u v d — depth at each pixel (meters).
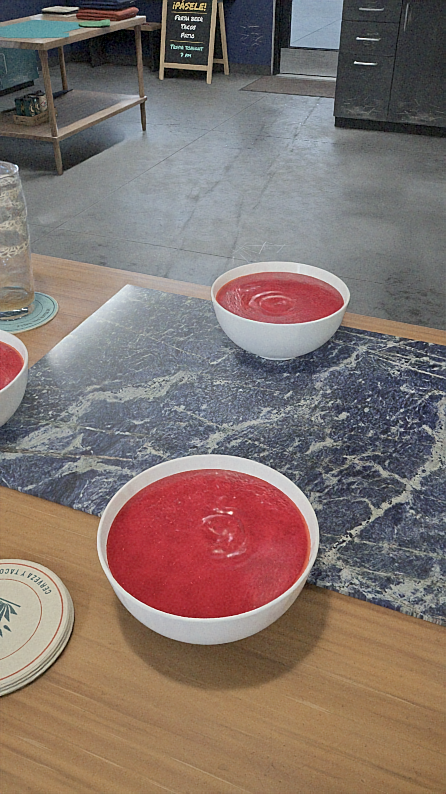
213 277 3.283
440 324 2.908
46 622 0.440
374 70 5.115
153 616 0.384
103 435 0.604
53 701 0.405
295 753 0.380
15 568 0.476
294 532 0.440
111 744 0.385
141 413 0.630
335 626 0.447
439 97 5.046
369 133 5.347
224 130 5.433
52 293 0.833
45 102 4.678
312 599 0.464
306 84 6.795
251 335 0.650
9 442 0.596
